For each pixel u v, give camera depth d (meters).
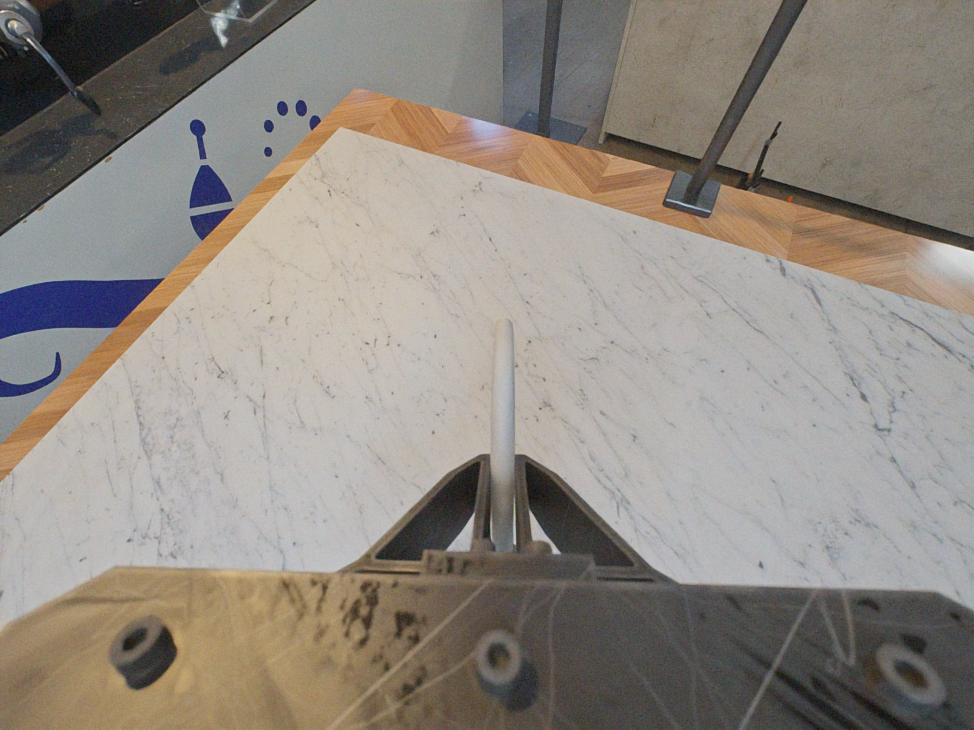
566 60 2.021
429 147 0.605
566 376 0.424
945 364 0.405
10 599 0.359
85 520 0.387
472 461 0.110
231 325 0.478
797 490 0.361
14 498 0.400
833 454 0.373
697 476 0.371
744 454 0.378
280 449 0.407
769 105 1.315
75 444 0.422
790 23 0.344
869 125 1.229
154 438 0.420
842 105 1.222
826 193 1.442
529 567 0.052
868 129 1.238
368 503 0.378
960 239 1.400
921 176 1.266
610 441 0.390
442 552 0.054
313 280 0.501
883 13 1.034
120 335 0.485
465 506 0.112
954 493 0.352
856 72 1.148
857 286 0.451
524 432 0.399
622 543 0.085
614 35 2.096
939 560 0.331
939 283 0.450
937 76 1.076
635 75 1.441
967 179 1.216
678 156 1.667
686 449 0.383
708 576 0.336
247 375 0.447
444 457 0.393
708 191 0.516
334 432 0.411
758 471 0.370
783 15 0.342
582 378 0.421
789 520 0.351
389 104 0.659
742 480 0.368
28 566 0.371
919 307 0.435
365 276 0.499
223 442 0.413
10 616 0.353
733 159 1.506
